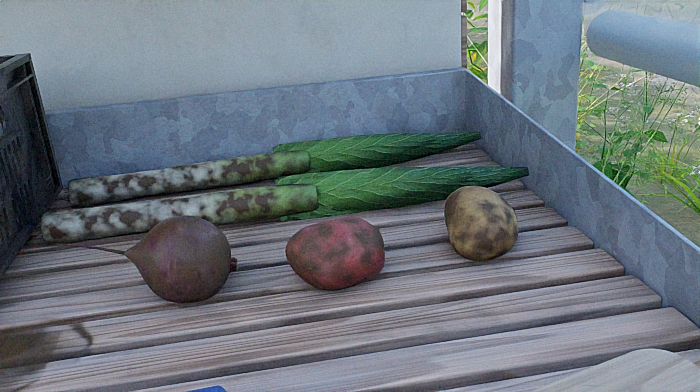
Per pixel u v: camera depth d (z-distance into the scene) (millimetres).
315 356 464
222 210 662
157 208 660
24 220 681
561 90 932
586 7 979
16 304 557
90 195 746
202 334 500
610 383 349
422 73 875
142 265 517
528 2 881
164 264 506
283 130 869
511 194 701
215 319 511
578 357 437
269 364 460
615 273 540
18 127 698
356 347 467
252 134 864
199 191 780
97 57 821
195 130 851
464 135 809
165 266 506
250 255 611
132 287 570
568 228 614
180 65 839
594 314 489
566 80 928
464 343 457
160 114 837
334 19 849
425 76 874
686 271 463
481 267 557
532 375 436
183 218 529
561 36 905
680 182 2334
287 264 602
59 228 651
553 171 652
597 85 2452
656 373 354
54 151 832
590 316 489
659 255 493
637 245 521
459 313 493
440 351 451
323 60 865
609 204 555
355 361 447
